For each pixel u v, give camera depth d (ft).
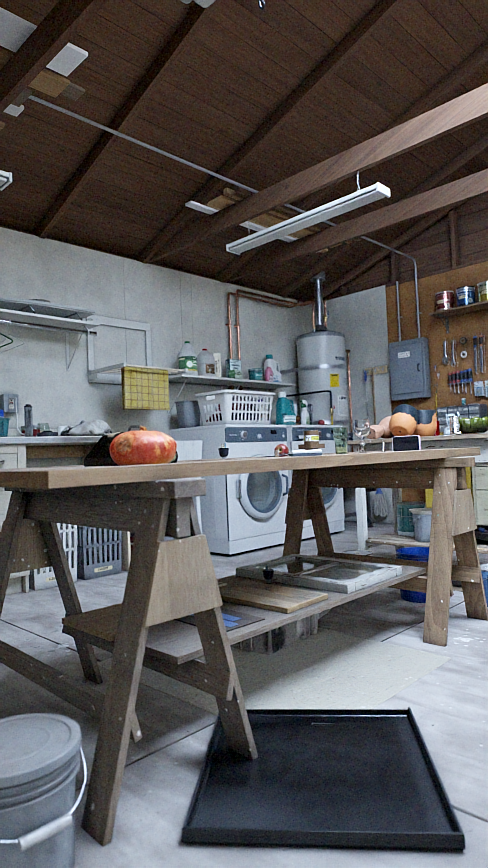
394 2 10.201
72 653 7.430
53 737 3.576
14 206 12.776
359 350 19.451
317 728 5.107
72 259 14.094
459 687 5.898
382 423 10.938
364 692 5.868
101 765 3.914
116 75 10.419
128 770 4.592
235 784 4.299
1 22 7.517
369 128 13.457
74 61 8.309
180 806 4.092
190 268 16.998
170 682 6.338
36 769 3.216
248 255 16.765
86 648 6.341
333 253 18.171
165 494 4.126
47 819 3.286
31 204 12.857
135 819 3.967
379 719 5.225
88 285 14.371
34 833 3.179
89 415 14.204
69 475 3.802
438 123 9.787
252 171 13.772
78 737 3.548
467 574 8.023
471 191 12.318
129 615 4.112
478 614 8.140
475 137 14.810
